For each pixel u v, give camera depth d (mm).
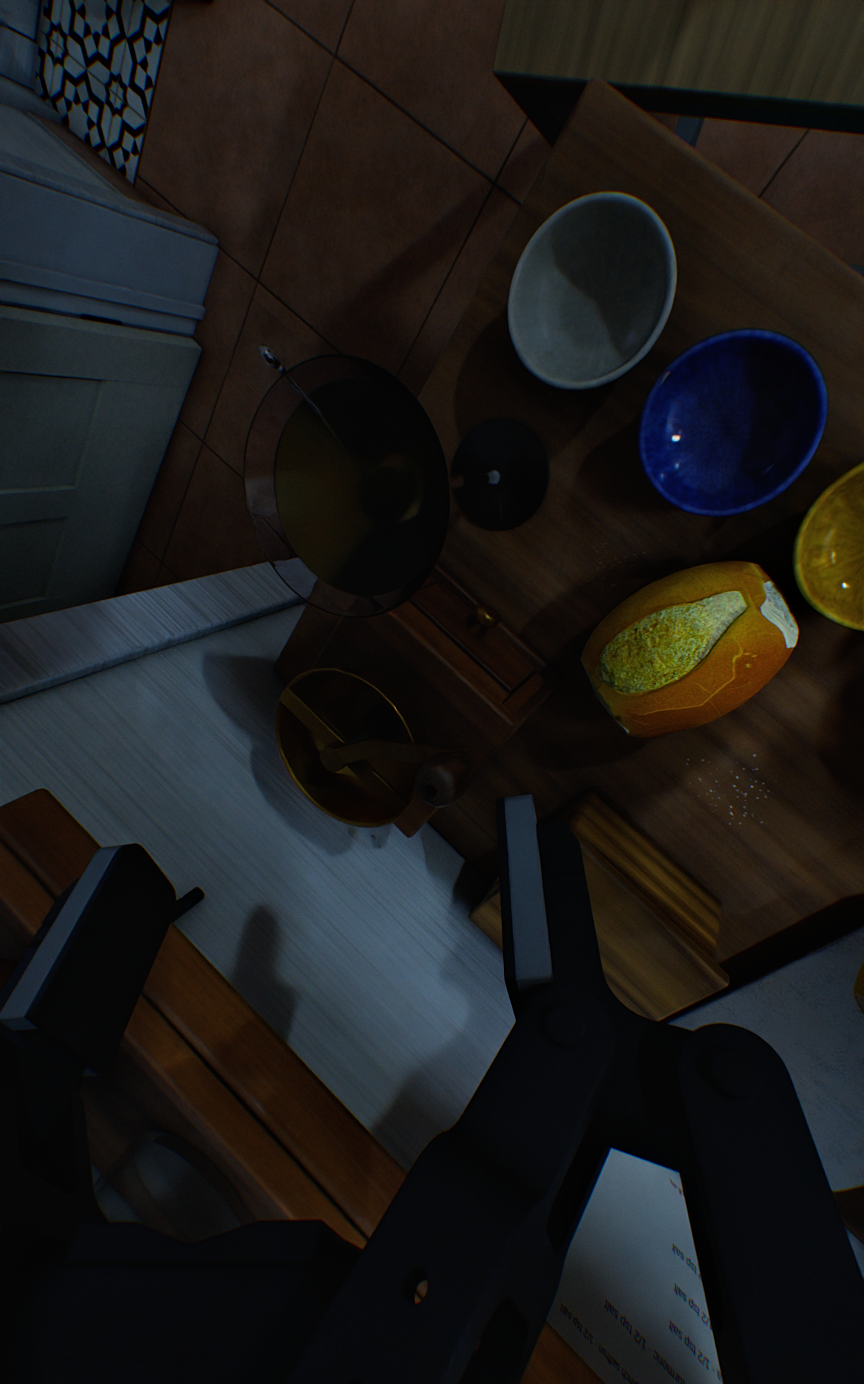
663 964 382
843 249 934
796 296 308
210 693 514
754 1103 68
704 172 308
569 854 105
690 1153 75
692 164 309
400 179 1179
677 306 332
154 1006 196
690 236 319
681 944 371
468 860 540
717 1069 70
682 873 437
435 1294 58
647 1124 74
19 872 199
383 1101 374
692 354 306
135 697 472
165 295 1383
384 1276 59
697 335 332
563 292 343
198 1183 232
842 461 323
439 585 436
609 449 372
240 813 454
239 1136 184
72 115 1452
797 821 399
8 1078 92
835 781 380
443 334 1244
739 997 443
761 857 418
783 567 352
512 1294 64
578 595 412
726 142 951
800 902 417
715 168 307
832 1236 59
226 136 1303
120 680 475
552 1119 71
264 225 1334
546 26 454
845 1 384
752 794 406
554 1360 189
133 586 1941
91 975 111
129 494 1697
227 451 1590
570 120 325
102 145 1444
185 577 1822
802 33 397
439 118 1114
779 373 308
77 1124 104
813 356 314
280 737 385
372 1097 372
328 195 1250
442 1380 53
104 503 1653
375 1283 59
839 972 403
